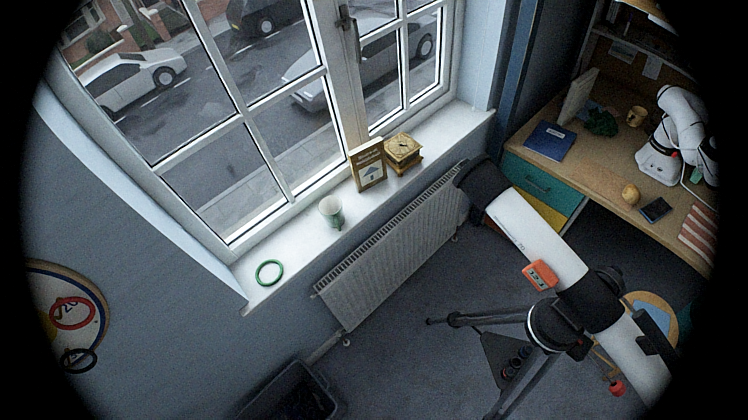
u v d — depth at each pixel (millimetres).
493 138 1417
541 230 582
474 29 1104
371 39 899
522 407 1370
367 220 1152
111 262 549
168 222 700
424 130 1290
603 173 1232
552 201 1391
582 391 1361
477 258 1866
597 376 1387
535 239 582
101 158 527
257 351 1156
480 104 1314
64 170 409
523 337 1564
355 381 1547
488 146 1580
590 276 537
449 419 1389
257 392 1390
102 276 549
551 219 1463
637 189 1095
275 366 1352
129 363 721
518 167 1434
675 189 1137
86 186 447
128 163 619
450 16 1066
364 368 1581
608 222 1881
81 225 472
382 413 1443
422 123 1318
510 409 918
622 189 1173
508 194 618
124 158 607
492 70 1160
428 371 1533
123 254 559
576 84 1239
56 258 462
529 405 1370
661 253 1698
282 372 1305
